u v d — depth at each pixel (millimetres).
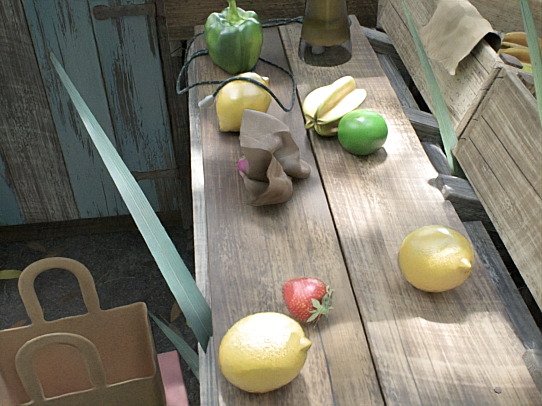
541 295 631
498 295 645
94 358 844
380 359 590
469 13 874
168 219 2112
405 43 1047
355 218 737
